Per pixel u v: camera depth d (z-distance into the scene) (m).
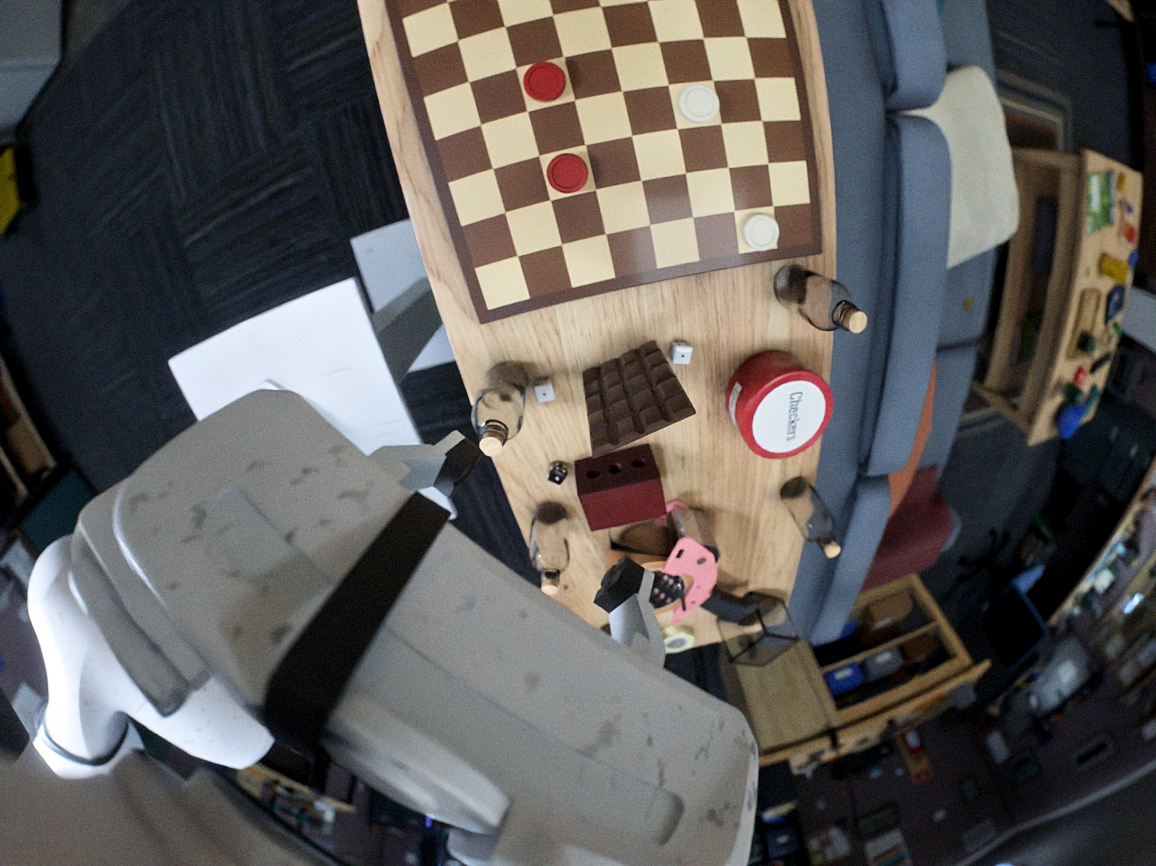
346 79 0.806
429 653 0.086
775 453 0.365
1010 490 1.942
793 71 0.227
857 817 2.726
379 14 0.194
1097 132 0.752
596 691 0.101
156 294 1.016
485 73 0.224
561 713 0.091
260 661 0.061
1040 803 1.532
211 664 0.056
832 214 0.299
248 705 0.063
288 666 0.056
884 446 0.544
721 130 0.254
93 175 0.701
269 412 0.104
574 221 0.287
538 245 0.294
